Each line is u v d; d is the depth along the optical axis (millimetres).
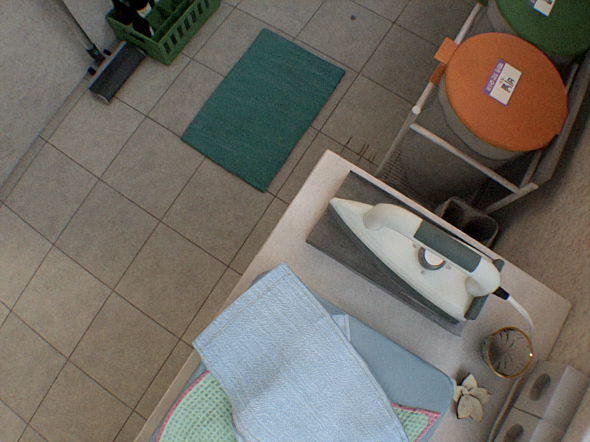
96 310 1421
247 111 1573
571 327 567
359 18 1672
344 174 637
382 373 505
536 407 474
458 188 1198
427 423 490
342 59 1629
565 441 437
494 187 1414
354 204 559
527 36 924
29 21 1221
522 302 597
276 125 1561
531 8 940
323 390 486
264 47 1628
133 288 1439
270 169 1520
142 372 1378
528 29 927
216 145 1540
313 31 1657
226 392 494
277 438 470
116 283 1442
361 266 594
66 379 1368
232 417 469
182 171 1529
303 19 1669
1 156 1437
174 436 487
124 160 1538
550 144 892
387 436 471
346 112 1580
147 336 1404
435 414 493
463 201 1095
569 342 551
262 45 1630
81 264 1455
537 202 967
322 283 603
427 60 1632
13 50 1230
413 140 1204
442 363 579
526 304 596
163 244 1472
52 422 1335
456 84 891
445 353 582
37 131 1546
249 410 463
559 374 470
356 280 604
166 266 1456
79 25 1357
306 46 1641
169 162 1536
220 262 1460
